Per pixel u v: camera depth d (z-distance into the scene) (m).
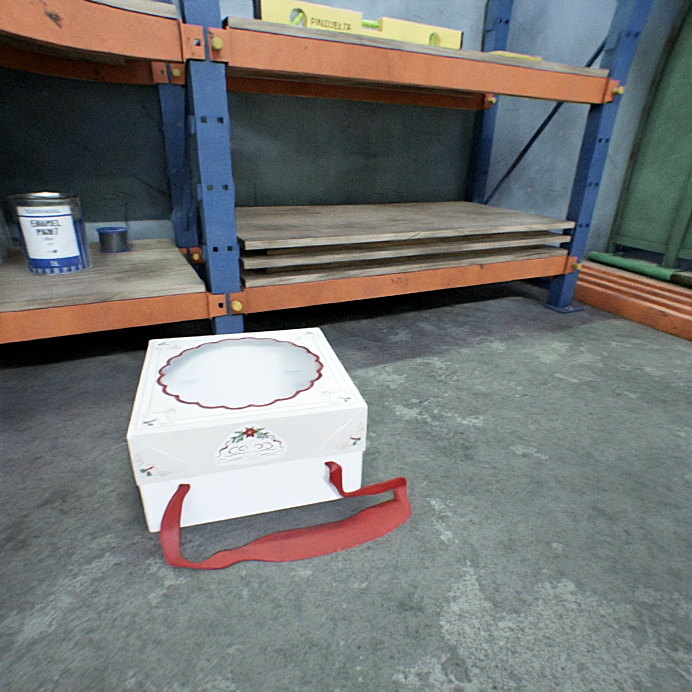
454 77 0.879
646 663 0.405
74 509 0.544
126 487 0.582
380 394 0.817
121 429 0.696
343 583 0.466
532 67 0.944
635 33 1.024
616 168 1.827
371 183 1.389
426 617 0.435
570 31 1.489
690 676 0.401
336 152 1.305
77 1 0.611
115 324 0.783
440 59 0.853
